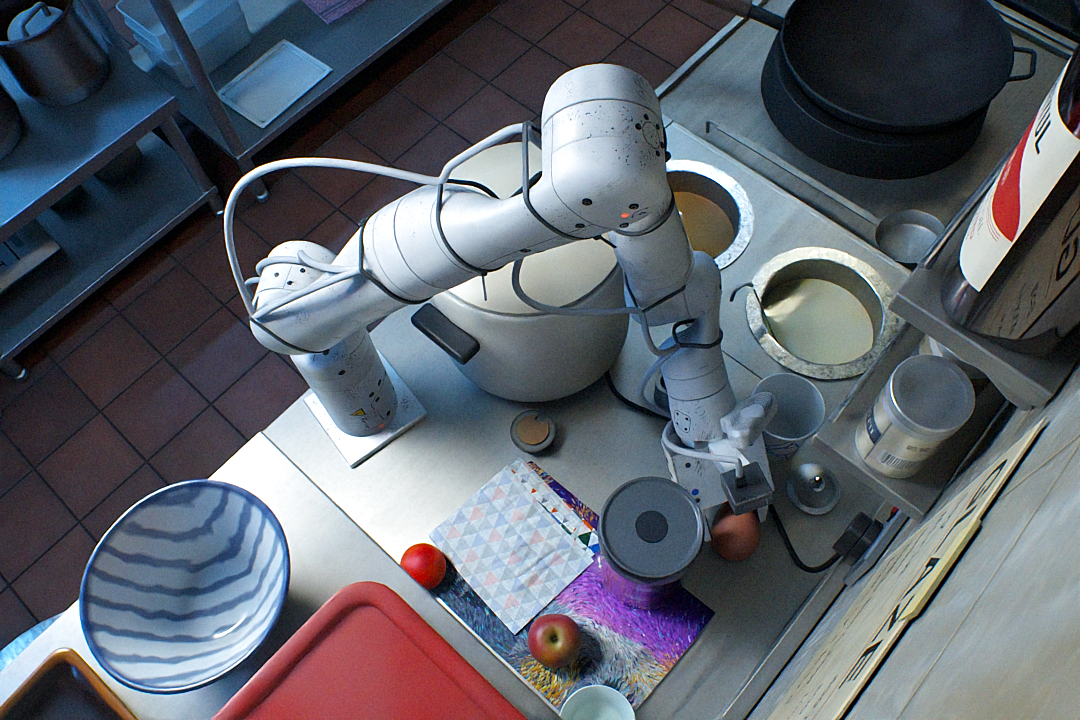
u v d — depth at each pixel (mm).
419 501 1141
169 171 2354
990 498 449
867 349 1268
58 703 507
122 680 460
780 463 1145
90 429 2146
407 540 1118
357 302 823
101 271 2214
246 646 477
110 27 2335
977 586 346
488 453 1168
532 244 699
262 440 589
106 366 2225
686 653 1041
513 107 2564
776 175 1419
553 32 2697
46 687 509
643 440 1167
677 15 2711
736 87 1508
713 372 965
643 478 952
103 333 2271
